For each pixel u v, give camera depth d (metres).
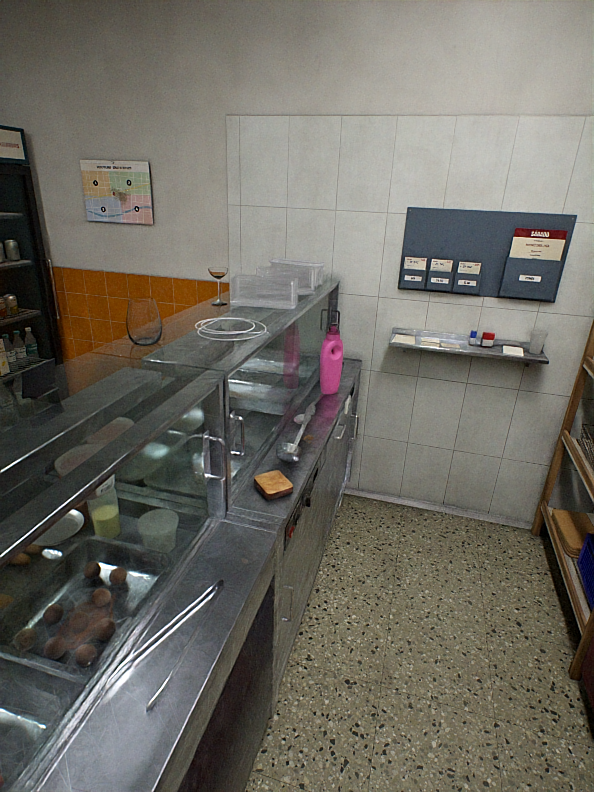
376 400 2.584
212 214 2.452
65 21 2.292
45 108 2.485
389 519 2.626
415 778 1.462
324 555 2.346
